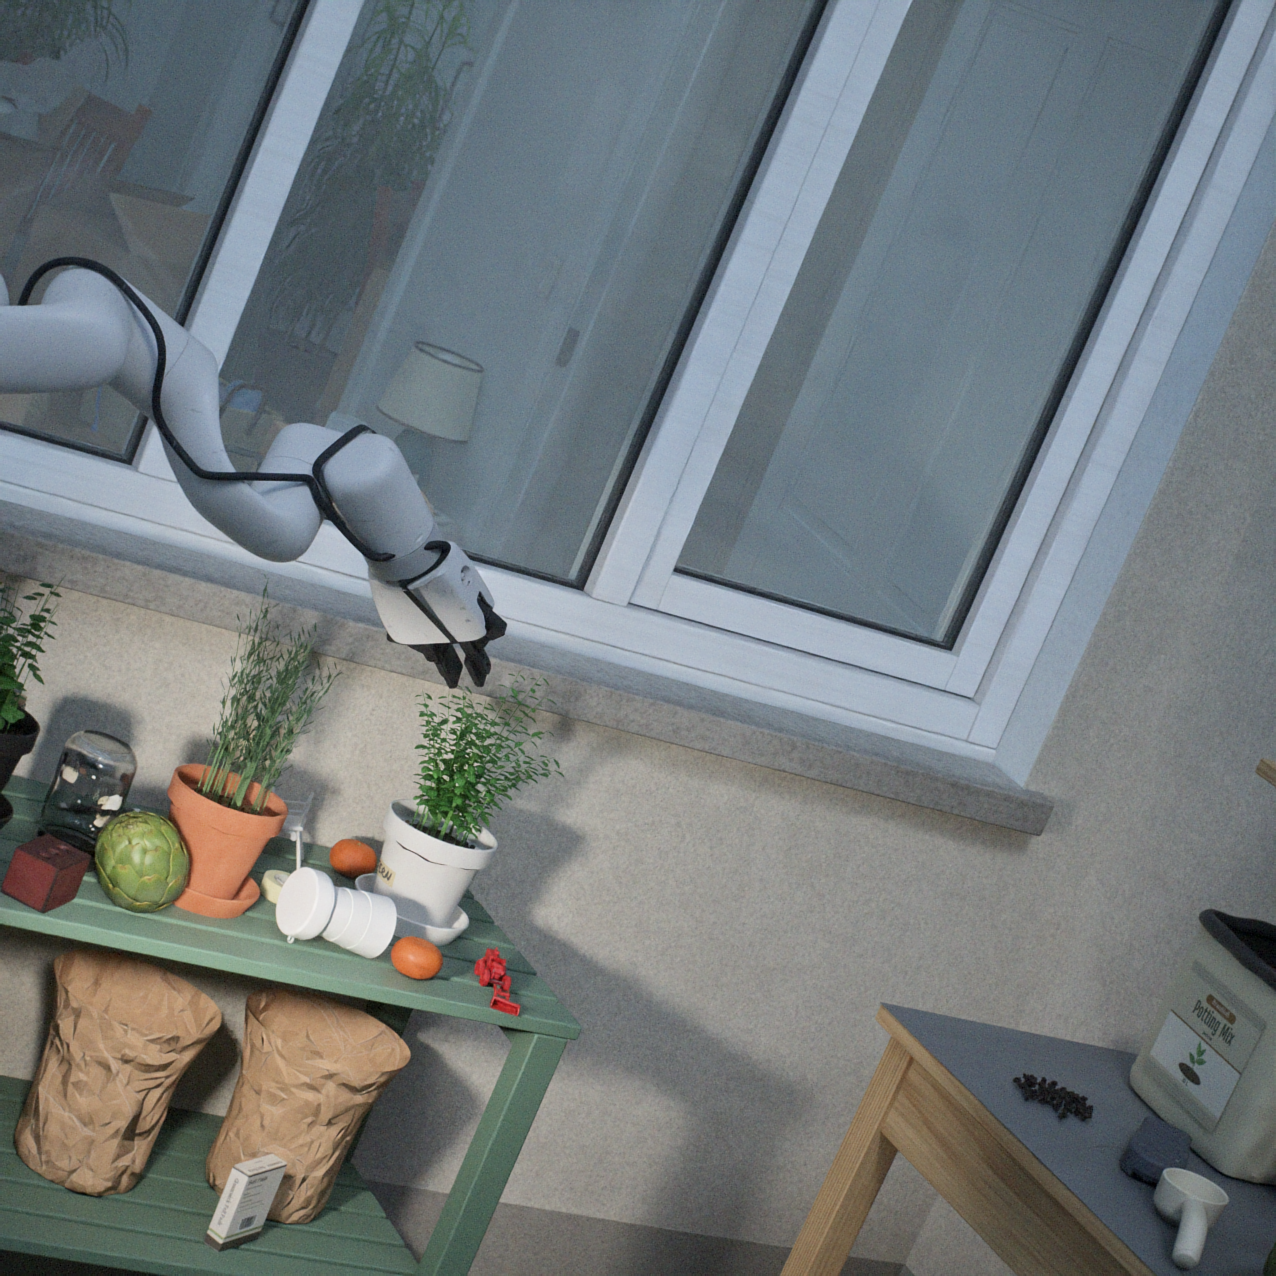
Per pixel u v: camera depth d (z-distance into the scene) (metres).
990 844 3.913
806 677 3.808
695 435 3.620
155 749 3.396
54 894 2.980
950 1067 3.289
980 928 3.957
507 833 3.619
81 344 2.679
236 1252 3.260
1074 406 3.844
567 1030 3.266
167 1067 3.219
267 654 3.409
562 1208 3.856
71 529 3.296
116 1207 3.247
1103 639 3.865
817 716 3.836
